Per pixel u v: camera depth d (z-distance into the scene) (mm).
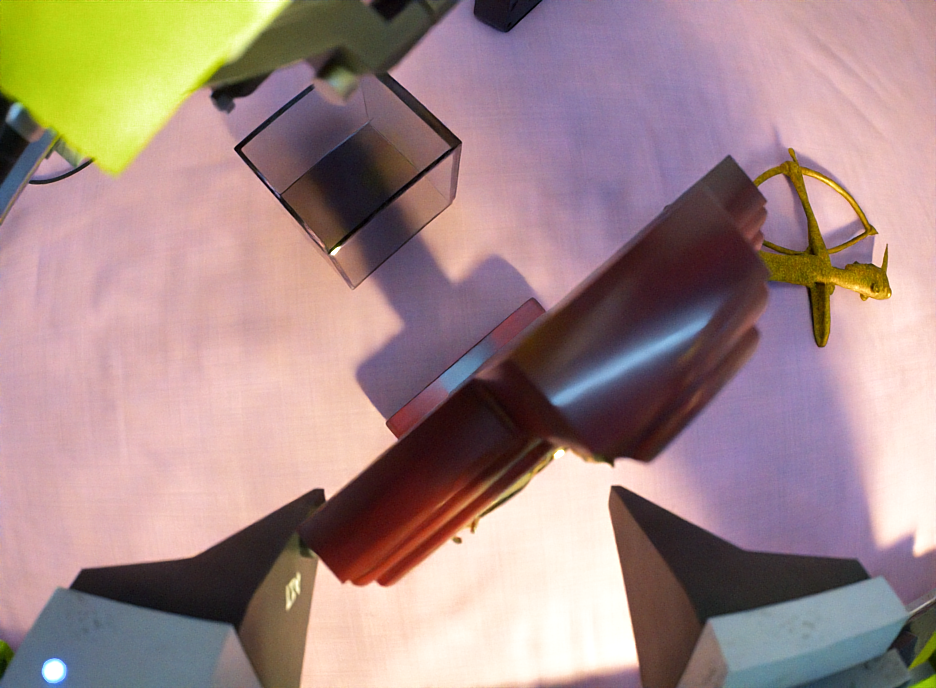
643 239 61
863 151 349
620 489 129
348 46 52
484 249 315
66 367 288
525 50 329
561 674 298
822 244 319
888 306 338
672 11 344
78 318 291
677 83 337
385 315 308
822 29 360
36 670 51
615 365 59
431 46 324
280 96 314
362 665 289
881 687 59
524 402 73
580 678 299
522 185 320
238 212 306
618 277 60
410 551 105
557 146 324
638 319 60
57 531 277
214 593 78
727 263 61
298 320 304
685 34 342
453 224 315
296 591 102
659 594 93
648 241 61
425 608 296
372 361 305
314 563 117
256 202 307
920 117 364
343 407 302
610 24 337
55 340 288
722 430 318
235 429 295
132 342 294
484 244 315
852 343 332
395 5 57
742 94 341
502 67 327
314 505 121
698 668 71
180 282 299
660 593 92
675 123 333
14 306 286
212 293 300
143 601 73
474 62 325
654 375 59
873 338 335
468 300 312
